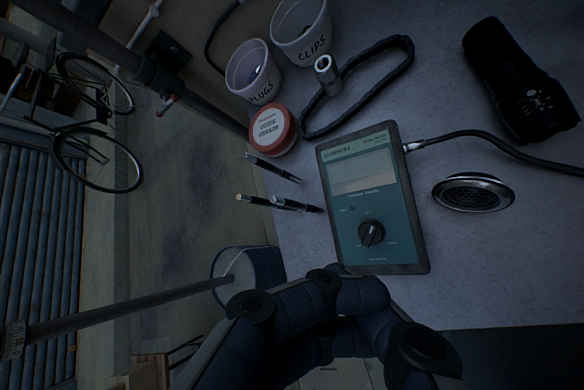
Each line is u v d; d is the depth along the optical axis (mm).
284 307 59
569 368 485
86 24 265
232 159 1559
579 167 182
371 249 225
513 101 186
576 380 478
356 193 230
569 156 186
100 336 2017
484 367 558
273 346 58
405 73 268
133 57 312
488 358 556
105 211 2374
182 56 381
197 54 390
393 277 245
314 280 71
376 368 894
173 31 346
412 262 206
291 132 321
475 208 199
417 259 204
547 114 170
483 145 218
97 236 2400
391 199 213
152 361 990
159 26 334
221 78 449
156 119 2308
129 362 1915
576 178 182
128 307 584
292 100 360
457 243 219
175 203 1885
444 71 246
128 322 2013
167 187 1995
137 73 324
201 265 1583
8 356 399
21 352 413
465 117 229
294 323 58
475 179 171
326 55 267
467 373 573
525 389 516
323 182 251
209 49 387
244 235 1394
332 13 341
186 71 415
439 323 218
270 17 362
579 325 486
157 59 357
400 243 210
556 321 177
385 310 68
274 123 328
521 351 527
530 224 193
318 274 74
